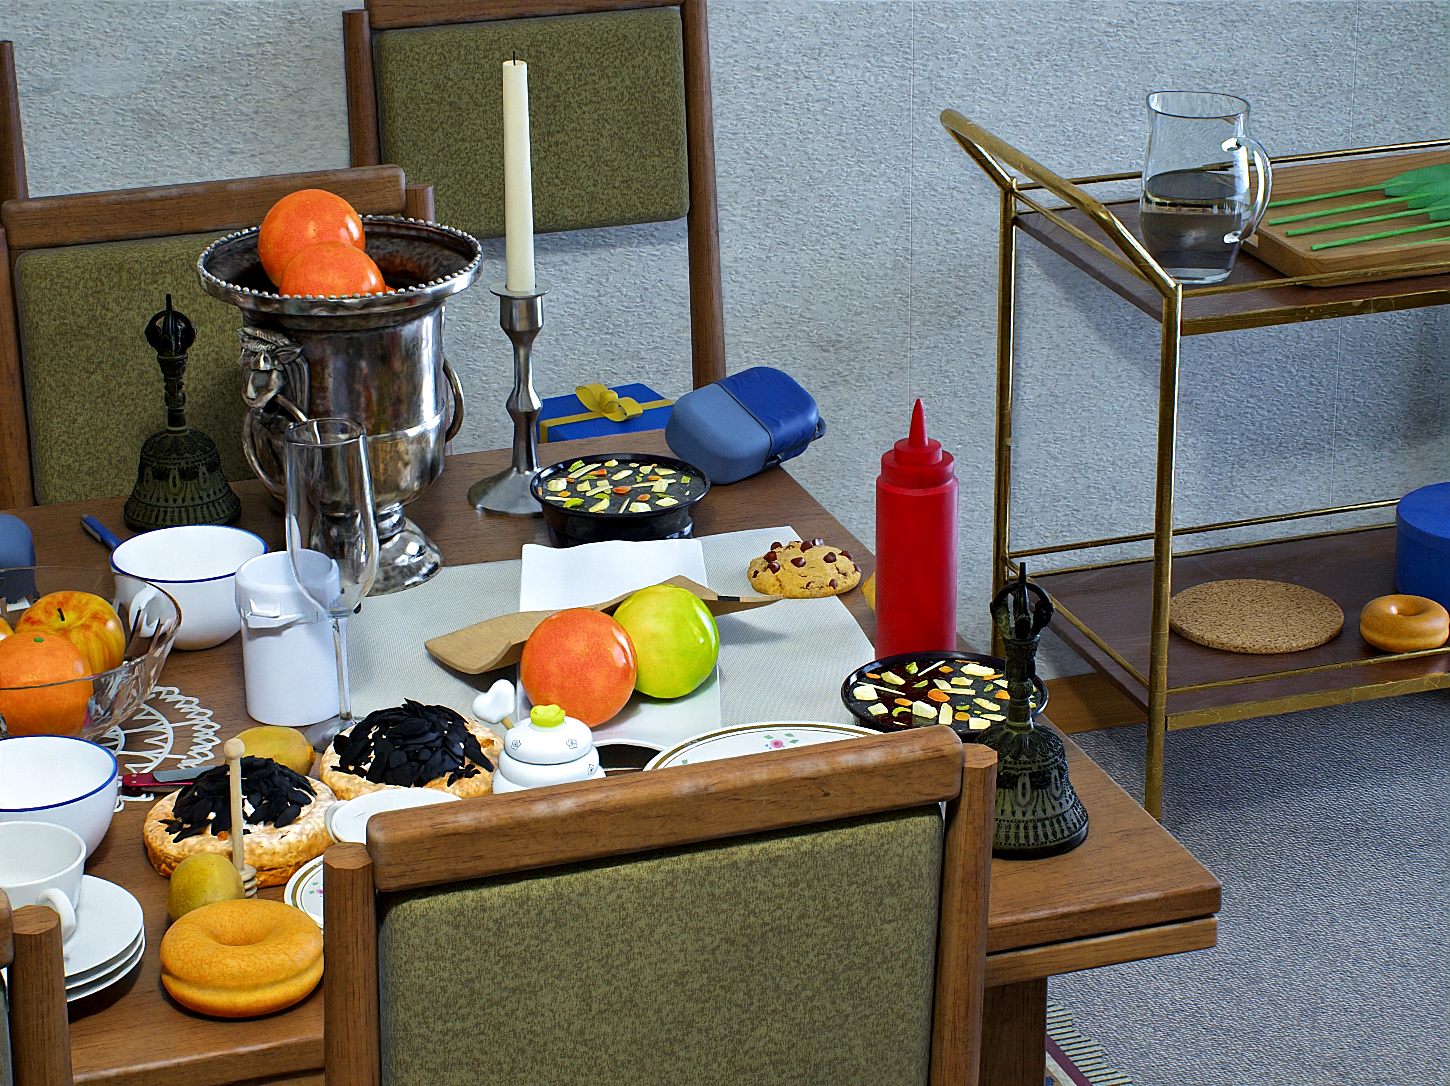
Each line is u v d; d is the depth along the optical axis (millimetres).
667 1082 2057
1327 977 3783
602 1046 2030
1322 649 3957
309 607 2471
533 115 3778
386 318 2633
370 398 2656
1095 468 4242
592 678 2432
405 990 1972
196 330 2810
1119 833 2341
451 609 2690
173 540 2671
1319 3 4132
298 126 3793
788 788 1994
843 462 4132
